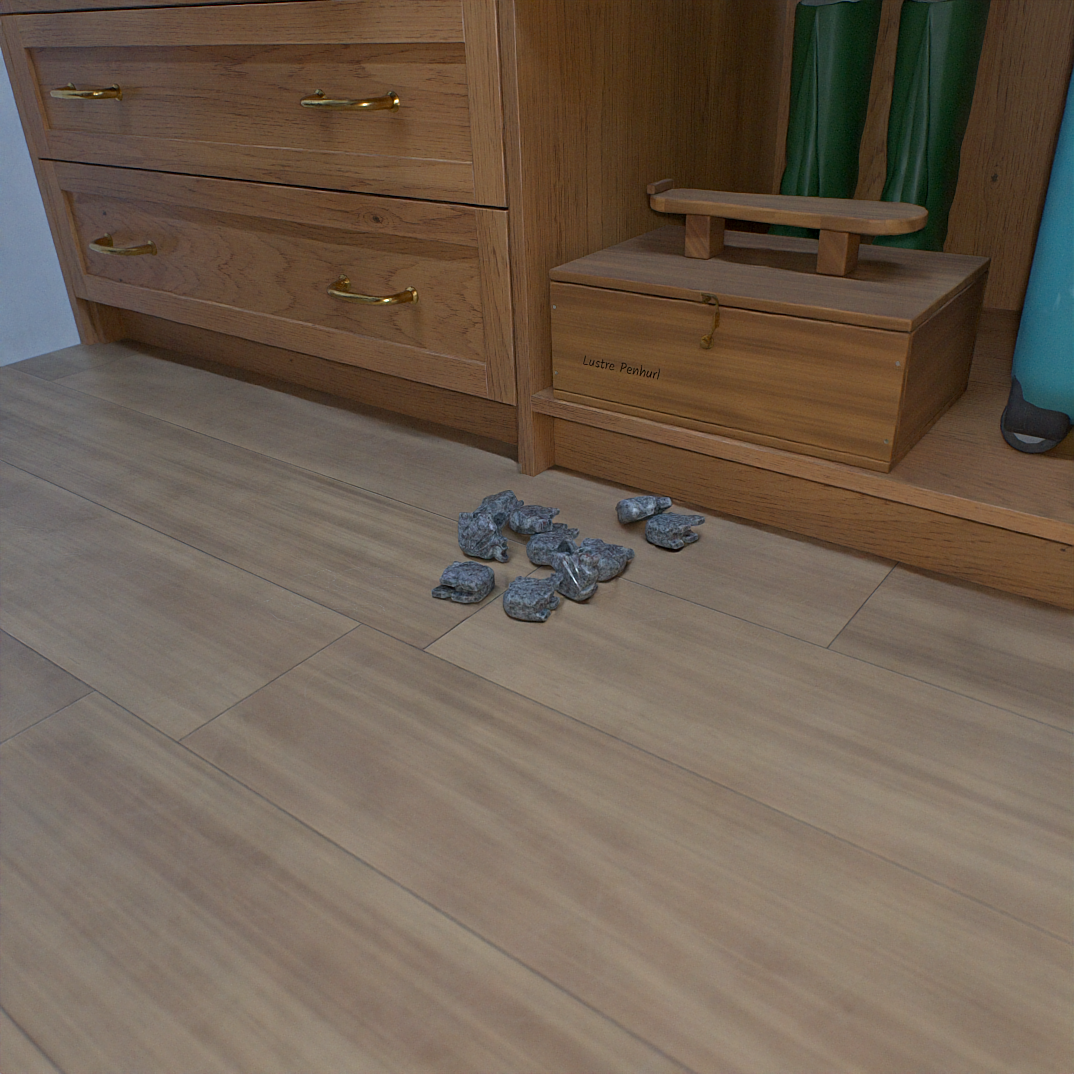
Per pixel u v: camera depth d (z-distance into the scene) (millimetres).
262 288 1276
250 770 698
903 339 797
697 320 902
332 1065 502
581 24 957
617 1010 522
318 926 577
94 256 1496
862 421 847
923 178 1130
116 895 604
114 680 798
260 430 1258
